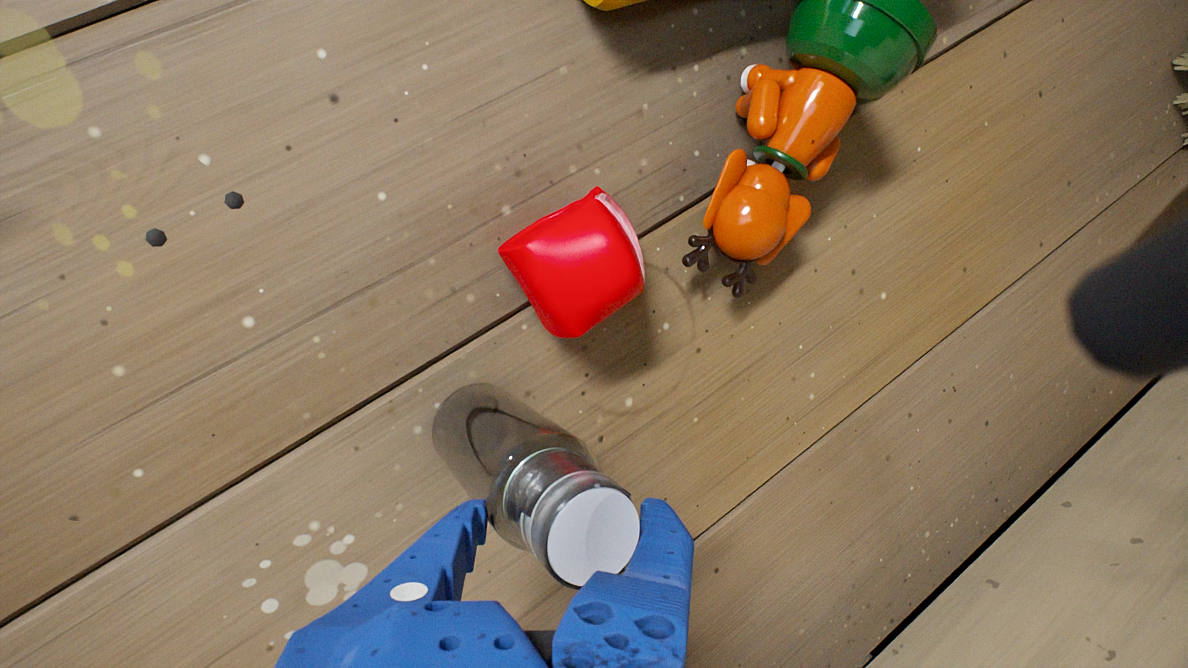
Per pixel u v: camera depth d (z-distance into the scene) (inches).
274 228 8.15
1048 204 14.43
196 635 8.46
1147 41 15.07
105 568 7.97
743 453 11.84
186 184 7.70
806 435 12.42
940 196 12.99
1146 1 14.84
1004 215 13.87
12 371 7.27
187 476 8.15
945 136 12.80
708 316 11.08
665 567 5.61
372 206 8.59
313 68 8.07
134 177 7.48
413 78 8.57
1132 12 14.68
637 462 10.91
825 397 12.48
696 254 9.94
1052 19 13.60
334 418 8.79
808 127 9.52
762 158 10.08
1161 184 16.16
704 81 10.39
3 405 7.28
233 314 8.10
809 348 12.13
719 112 10.59
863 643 13.98
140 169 7.49
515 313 9.80
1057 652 12.62
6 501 7.42
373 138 8.48
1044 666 12.50
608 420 10.56
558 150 9.54
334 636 4.38
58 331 7.39
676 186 10.45
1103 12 14.26
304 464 8.71
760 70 10.08
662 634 4.11
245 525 8.51
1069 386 15.78
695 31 10.19
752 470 11.98
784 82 9.70
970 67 12.81
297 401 8.56
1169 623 12.21
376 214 8.63
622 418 10.66
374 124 8.46
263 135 7.95
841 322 12.37
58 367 7.44
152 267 7.68
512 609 10.33
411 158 8.71
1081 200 14.91
